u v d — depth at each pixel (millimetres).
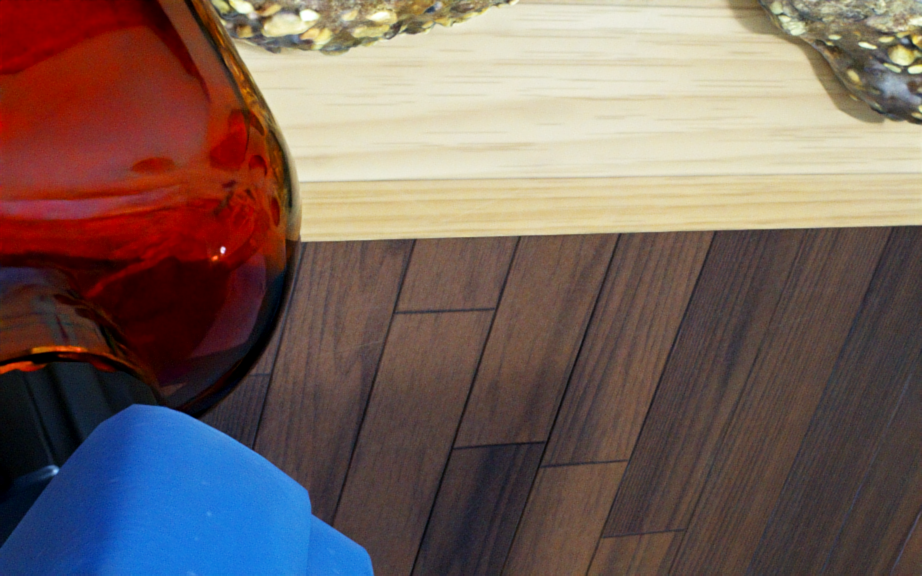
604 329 1861
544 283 1806
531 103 527
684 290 1867
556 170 542
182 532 78
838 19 516
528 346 1841
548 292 1813
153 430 84
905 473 2121
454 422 1864
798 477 2066
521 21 511
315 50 496
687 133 549
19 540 85
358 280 1735
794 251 1886
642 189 555
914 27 512
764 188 570
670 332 1891
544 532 1986
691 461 1999
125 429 85
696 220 568
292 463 1826
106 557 76
